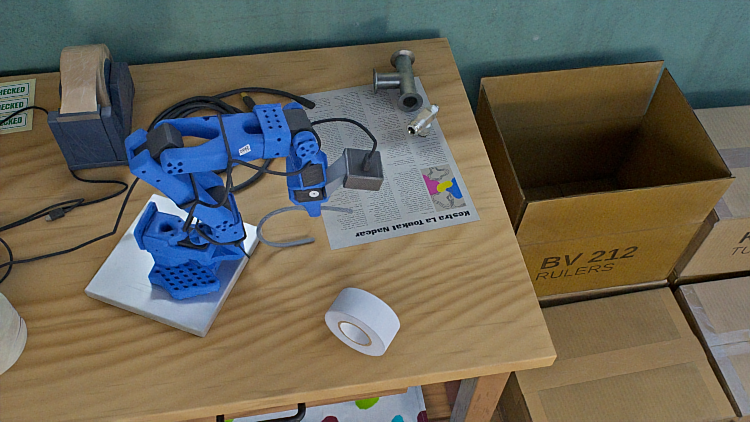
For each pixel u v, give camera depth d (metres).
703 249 1.311
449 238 0.935
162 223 0.834
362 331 0.825
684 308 1.369
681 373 1.267
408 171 1.003
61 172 0.988
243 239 0.826
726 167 1.136
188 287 0.846
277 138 0.709
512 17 1.217
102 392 0.794
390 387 0.827
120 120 0.992
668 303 1.355
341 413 1.380
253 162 1.008
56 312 0.854
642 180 1.421
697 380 1.260
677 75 1.407
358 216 0.953
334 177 0.766
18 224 0.929
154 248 0.834
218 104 1.067
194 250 0.827
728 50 1.374
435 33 1.217
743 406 1.232
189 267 0.861
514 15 1.214
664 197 1.130
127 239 0.904
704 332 1.319
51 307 0.858
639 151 1.419
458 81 1.121
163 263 0.859
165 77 1.110
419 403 1.396
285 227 0.940
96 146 0.957
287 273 0.896
